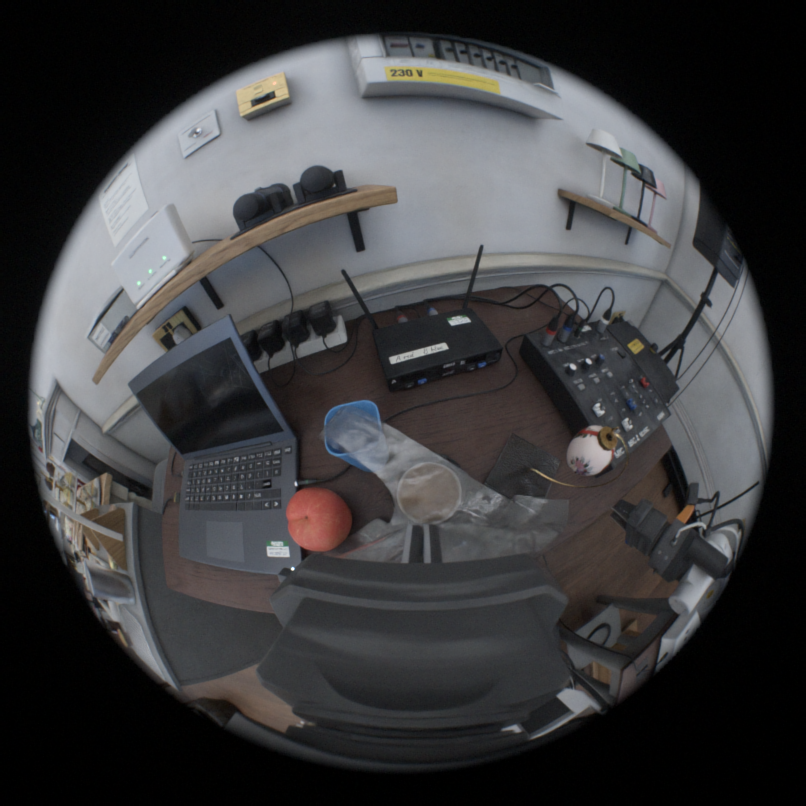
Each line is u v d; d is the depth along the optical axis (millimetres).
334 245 399
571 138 161
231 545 254
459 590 58
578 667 253
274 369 470
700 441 525
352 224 366
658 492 705
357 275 474
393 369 366
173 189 131
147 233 120
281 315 465
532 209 381
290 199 225
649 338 892
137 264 143
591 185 280
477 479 297
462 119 185
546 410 337
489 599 52
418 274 479
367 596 57
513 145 231
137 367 386
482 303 507
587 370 309
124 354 327
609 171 208
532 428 324
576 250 491
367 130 200
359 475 321
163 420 278
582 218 388
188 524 270
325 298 470
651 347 539
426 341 392
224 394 278
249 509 287
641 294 695
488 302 482
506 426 333
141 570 173
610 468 223
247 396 287
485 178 315
